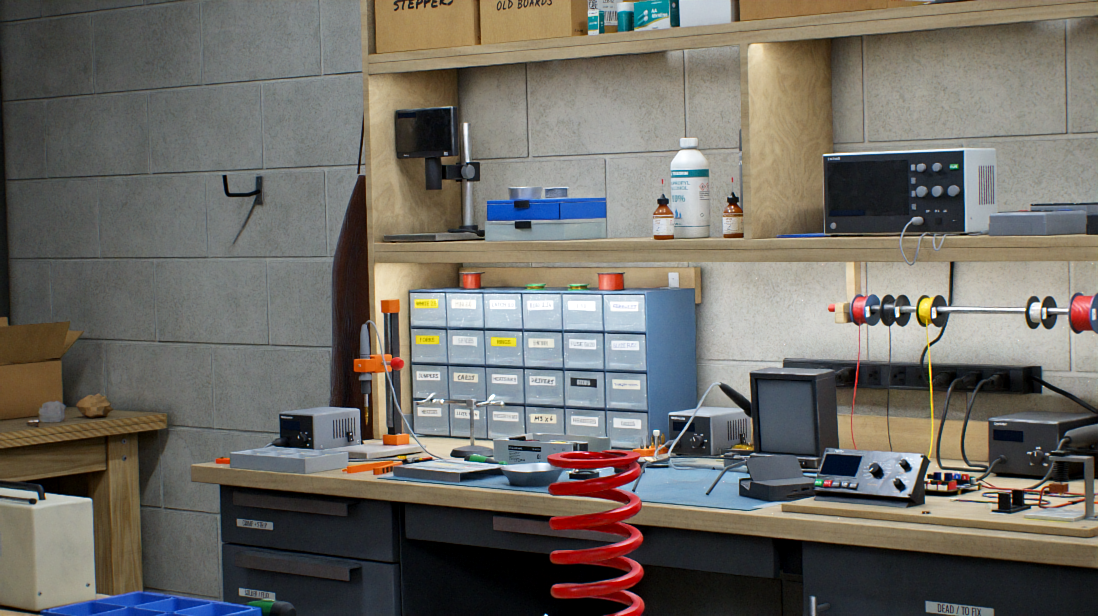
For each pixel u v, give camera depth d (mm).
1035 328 3651
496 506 3648
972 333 3908
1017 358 3853
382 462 4005
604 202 4285
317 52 4952
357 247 4812
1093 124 3735
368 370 4186
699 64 4265
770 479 3488
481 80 4634
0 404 5248
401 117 4498
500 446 3976
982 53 3865
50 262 5634
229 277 5186
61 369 5381
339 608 3978
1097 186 3737
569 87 4480
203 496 5290
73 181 5550
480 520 3741
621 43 4035
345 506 3905
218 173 5197
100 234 5497
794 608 4189
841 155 3813
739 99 4208
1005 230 3562
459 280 4664
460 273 4486
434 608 3963
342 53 4900
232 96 5145
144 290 5392
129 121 5394
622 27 4109
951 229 3684
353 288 4811
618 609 4363
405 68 4395
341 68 4904
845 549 3265
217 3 5161
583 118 4460
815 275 4116
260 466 4031
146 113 5350
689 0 3964
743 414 4097
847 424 4054
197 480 4138
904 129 3976
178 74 5266
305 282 5018
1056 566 3042
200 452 5289
